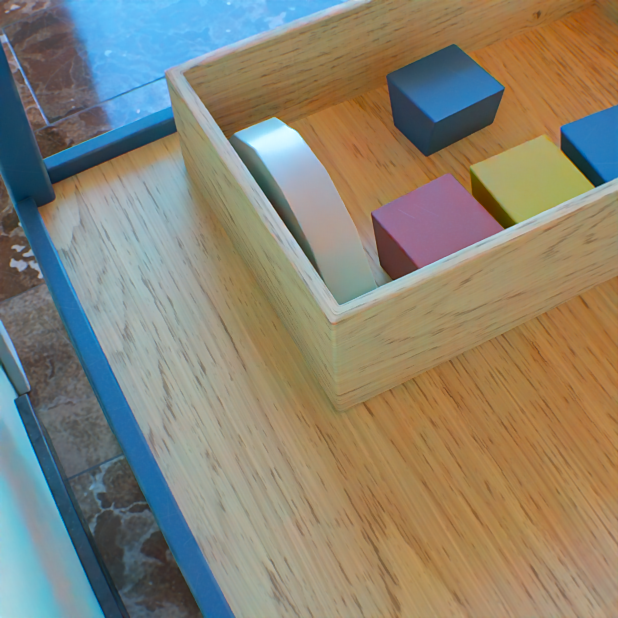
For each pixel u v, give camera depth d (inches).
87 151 23.81
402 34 23.62
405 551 18.17
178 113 21.98
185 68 21.52
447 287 18.34
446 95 22.35
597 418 19.40
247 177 19.56
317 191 19.40
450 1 23.51
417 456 19.25
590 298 21.01
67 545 26.66
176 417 20.09
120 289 21.99
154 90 42.96
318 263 19.26
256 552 18.36
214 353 20.89
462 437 19.40
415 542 18.25
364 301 17.72
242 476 19.26
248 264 21.82
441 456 19.21
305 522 18.64
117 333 21.34
